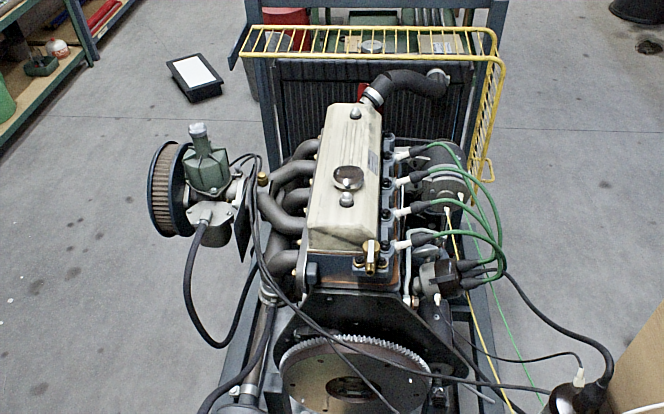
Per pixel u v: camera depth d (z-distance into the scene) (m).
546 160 2.153
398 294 0.776
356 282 0.769
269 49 2.576
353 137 0.824
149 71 2.839
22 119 2.353
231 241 1.884
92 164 2.250
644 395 0.453
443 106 1.154
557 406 0.501
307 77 1.130
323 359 0.813
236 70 2.809
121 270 1.803
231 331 1.004
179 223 0.843
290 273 0.746
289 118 1.221
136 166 2.227
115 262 1.831
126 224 1.969
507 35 2.990
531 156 2.175
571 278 1.705
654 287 1.667
